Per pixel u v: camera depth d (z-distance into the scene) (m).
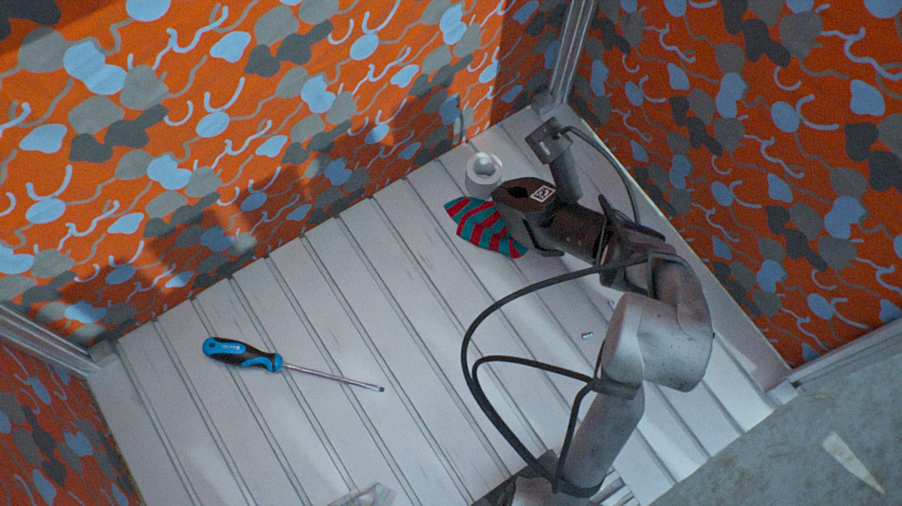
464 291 1.089
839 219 0.810
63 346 0.931
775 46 0.759
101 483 0.875
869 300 0.836
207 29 0.666
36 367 0.891
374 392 1.029
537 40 1.046
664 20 0.892
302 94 0.830
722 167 0.946
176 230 0.909
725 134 0.906
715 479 1.726
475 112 1.121
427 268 1.101
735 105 0.861
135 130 0.720
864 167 0.740
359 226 1.125
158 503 0.968
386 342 1.057
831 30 0.687
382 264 1.102
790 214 0.878
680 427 1.019
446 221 1.131
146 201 0.825
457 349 1.055
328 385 1.032
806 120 0.775
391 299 1.094
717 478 1.727
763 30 0.761
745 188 0.928
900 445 1.764
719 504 1.705
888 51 0.646
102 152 0.718
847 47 0.682
